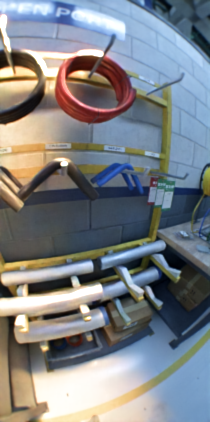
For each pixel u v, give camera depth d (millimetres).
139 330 794
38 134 435
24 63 209
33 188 331
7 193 276
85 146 478
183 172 821
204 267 548
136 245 814
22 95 333
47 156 487
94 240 744
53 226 618
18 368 414
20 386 307
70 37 251
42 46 241
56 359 523
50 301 358
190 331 598
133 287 487
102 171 515
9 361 437
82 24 218
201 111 676
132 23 252
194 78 535
